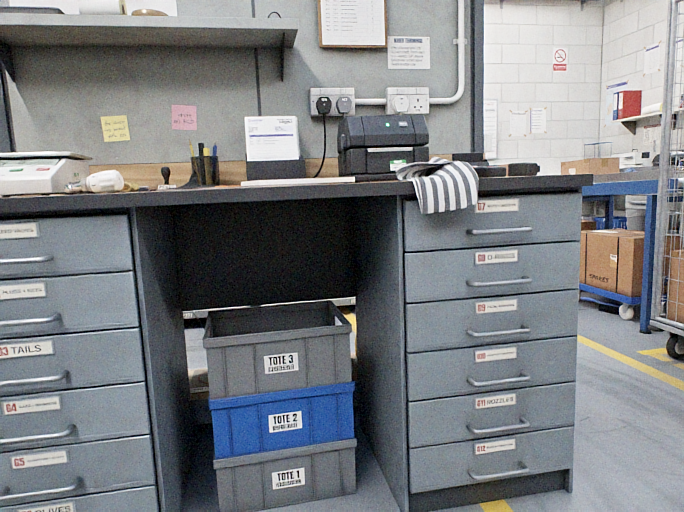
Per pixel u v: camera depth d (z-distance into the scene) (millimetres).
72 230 1024
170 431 1286
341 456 1381
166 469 1204
